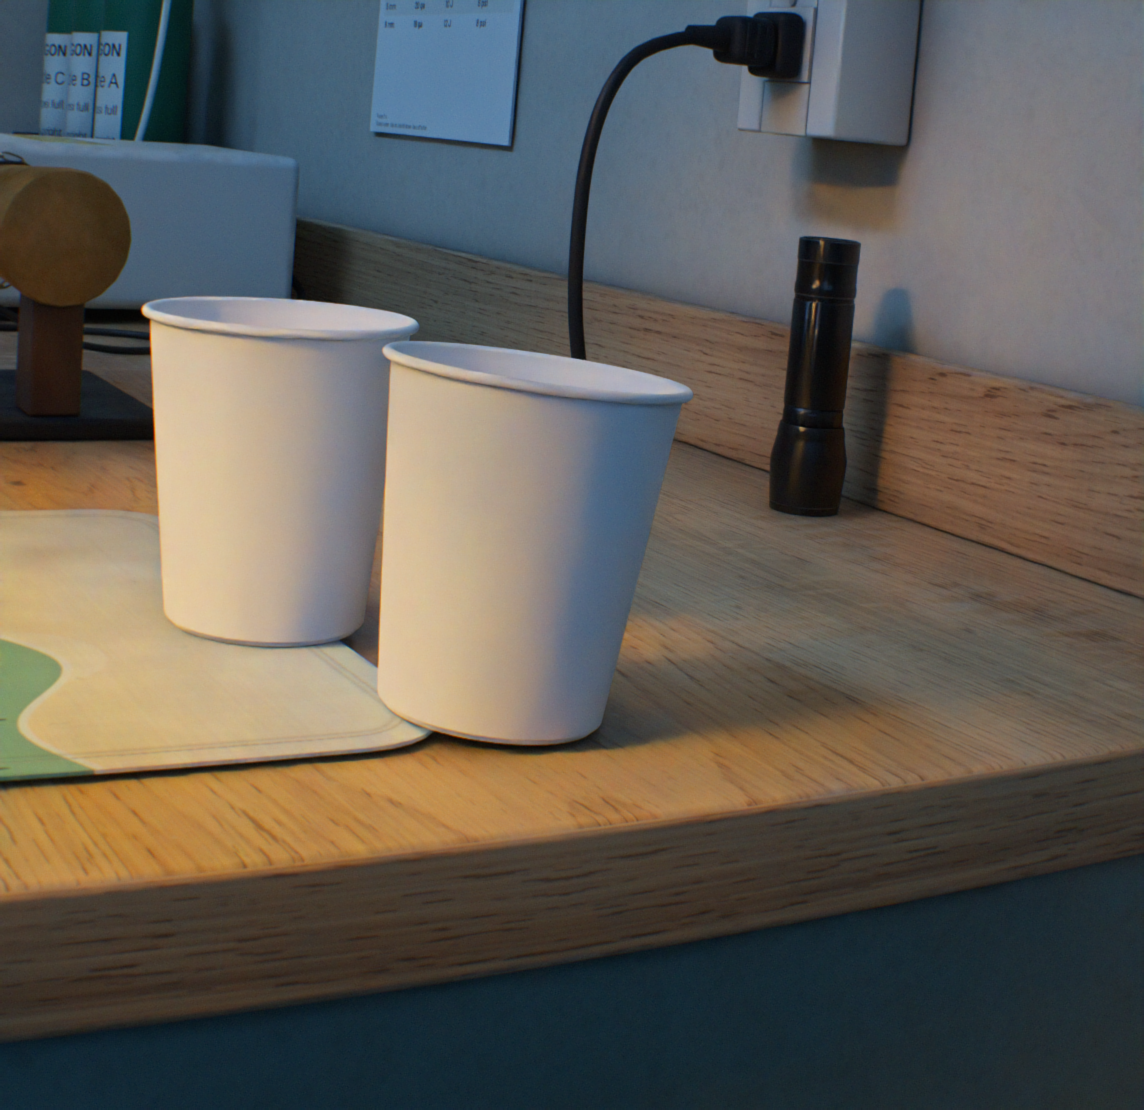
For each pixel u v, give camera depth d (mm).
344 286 1351
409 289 1256
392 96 1305
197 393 516
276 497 520
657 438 474
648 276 1028
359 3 1368
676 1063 465
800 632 617
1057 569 744
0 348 1089
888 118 832
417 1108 426
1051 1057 541
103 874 370
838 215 886
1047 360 768
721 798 453
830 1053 493
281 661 520
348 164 1381
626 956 451
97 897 366
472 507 458
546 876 423
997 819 497
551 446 455
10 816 393
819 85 825
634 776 463
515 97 1159
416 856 404
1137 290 725
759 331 917
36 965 361
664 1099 465
